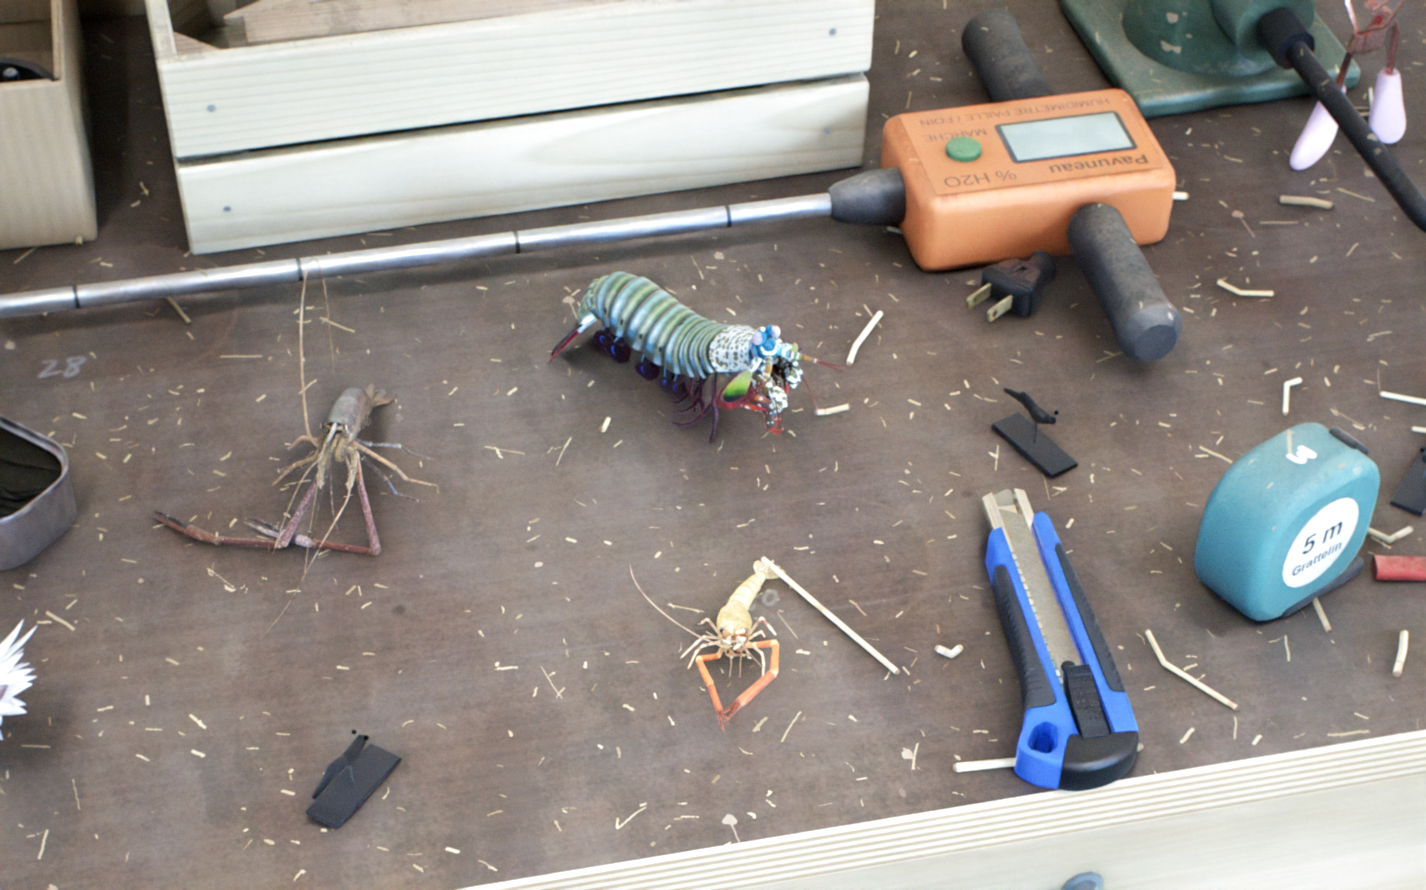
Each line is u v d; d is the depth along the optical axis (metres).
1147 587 1.047
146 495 1.074
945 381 1.132
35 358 1.132
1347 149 1.255
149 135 1.246
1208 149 1.253
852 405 1.120
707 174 1.218
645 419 1.112
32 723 0.987
